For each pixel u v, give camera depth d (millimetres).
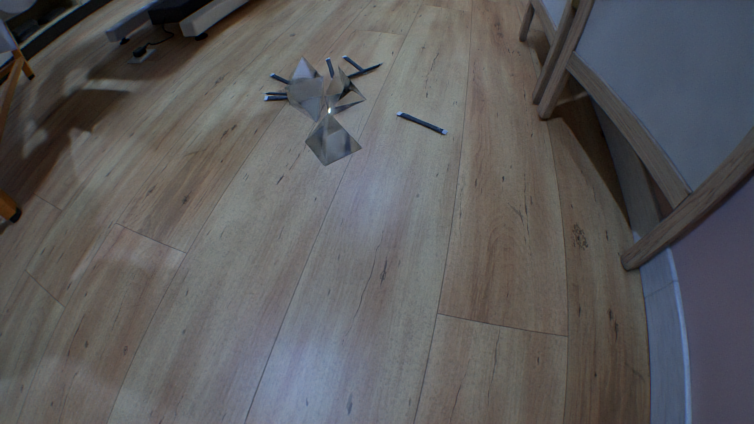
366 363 347
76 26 1314
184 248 434
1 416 213
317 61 758
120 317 358
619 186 518
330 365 344
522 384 325
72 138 608
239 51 813
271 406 311
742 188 228
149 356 331
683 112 284
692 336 262
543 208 485
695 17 228
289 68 739
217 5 881
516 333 365
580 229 460
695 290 282
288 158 548
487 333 367
